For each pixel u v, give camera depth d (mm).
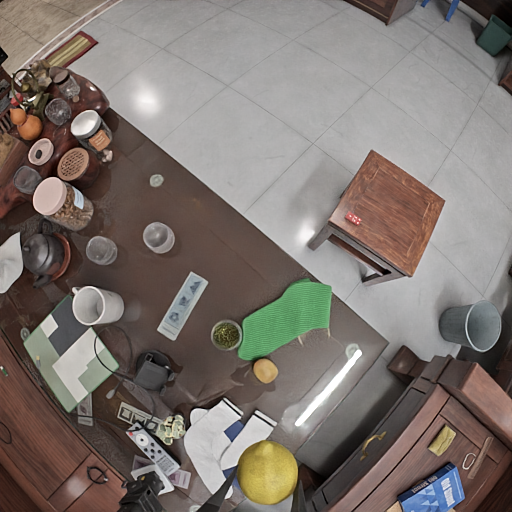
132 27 1558
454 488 655
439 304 1209
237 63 1467
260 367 583
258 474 264
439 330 1180
